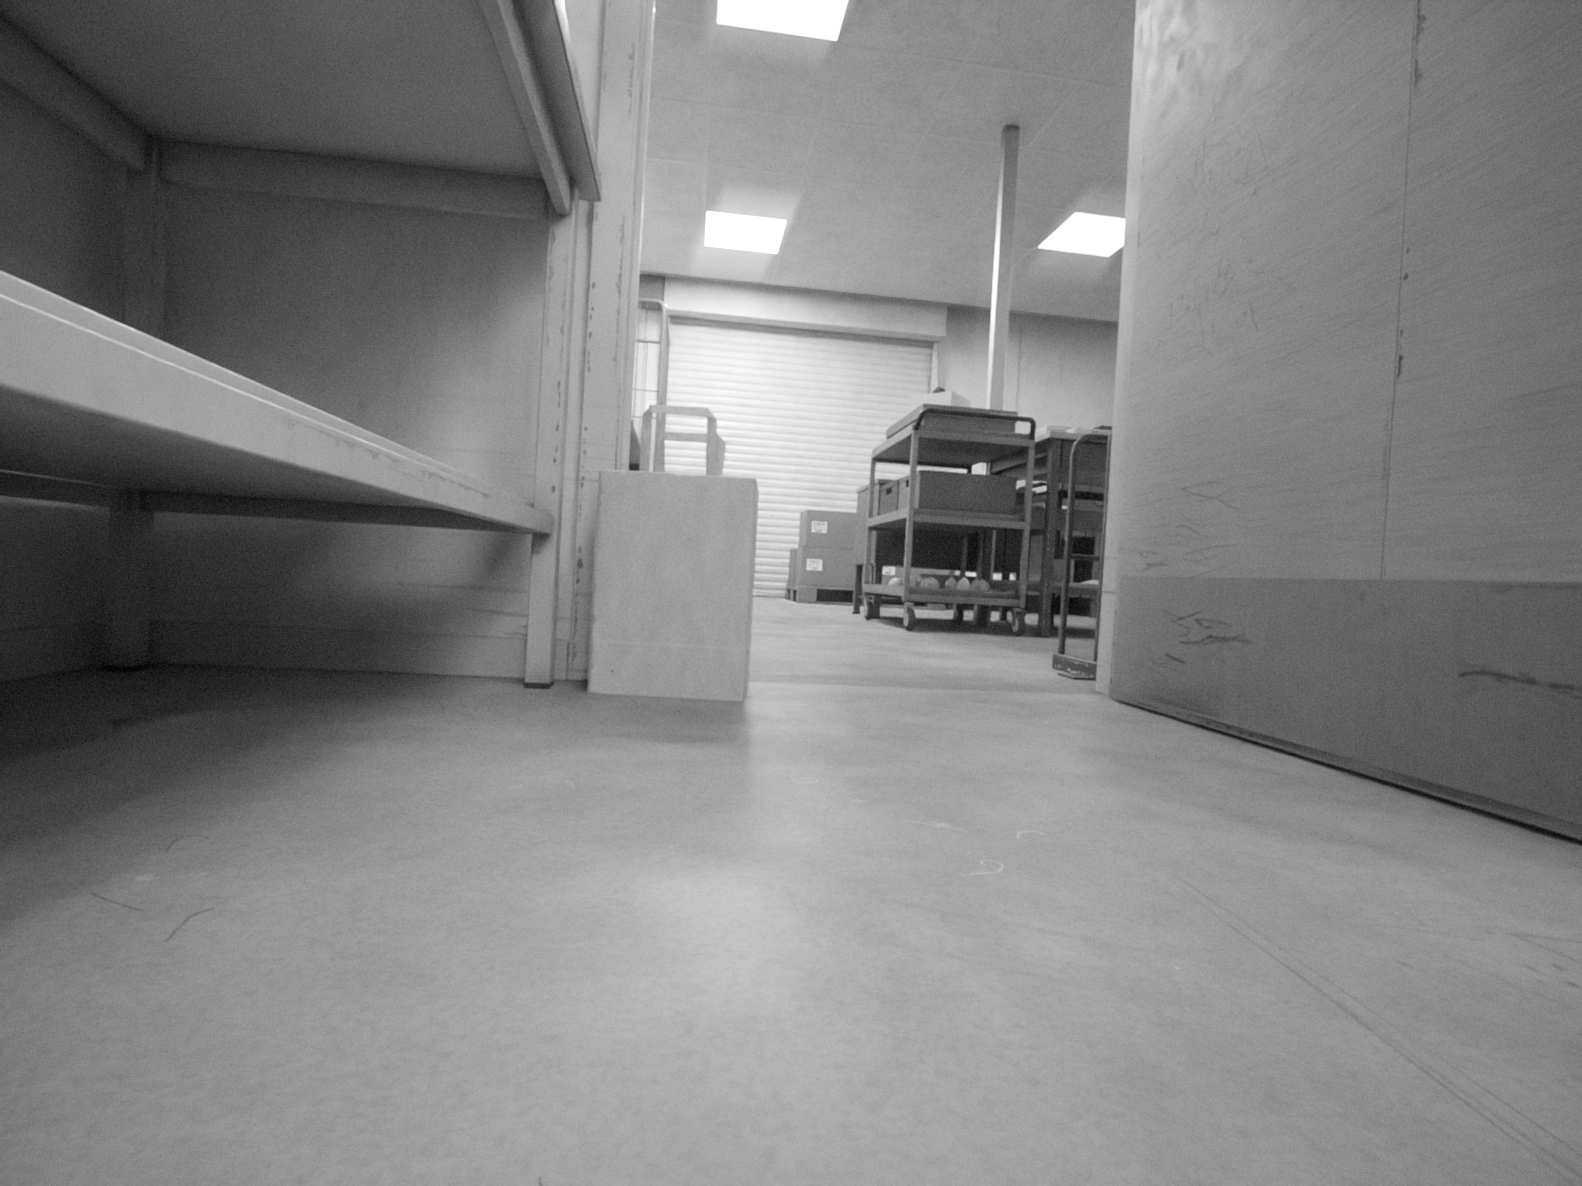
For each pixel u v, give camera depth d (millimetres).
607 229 1321
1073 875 547
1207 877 556
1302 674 1004
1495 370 773
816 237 5560
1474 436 792
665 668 1208
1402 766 853
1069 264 5758
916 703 1300
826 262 5992
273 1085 283
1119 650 1442
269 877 465
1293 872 575
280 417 403
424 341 1303
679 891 483
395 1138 262
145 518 1165
